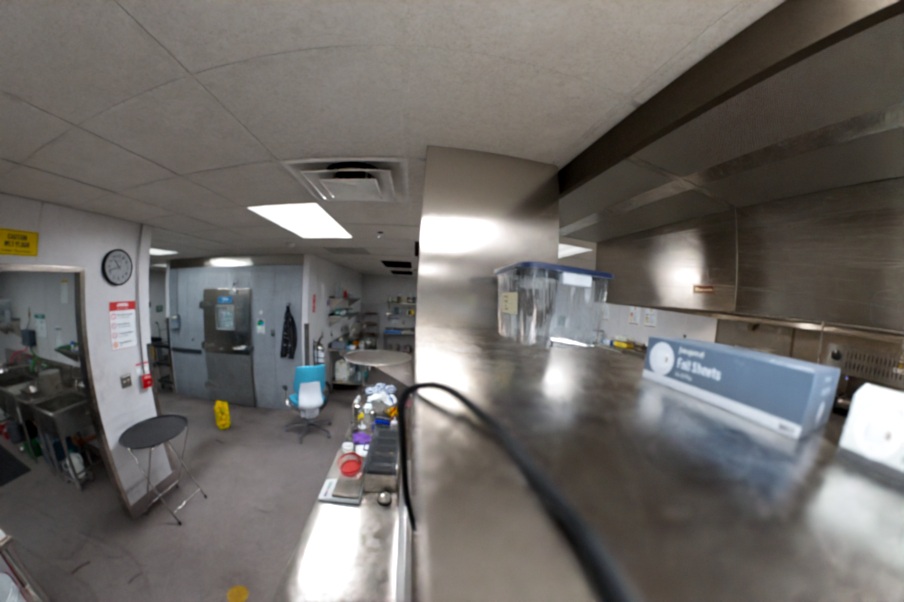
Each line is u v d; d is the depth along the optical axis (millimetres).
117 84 303
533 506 131
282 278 3916
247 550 1494
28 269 614
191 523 1540
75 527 876
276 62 450
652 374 388
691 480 131
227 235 2381
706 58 273
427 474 161
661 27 262
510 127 779
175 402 3620
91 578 637
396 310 8342
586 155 815
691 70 322
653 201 891
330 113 715
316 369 3303
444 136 878
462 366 453
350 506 1271
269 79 506
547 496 130
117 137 505
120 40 194
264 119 688
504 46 434
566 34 363
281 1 279
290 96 598
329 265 4936
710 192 666
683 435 196
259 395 4115
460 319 1042
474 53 465
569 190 981
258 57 415
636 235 1344
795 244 473
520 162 979
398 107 706
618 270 1530
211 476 2205
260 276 3875
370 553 978
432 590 80
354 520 1172
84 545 806
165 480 1788
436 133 860
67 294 1498
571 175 934
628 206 1010
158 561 1070
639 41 318
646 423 230
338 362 5294
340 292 5617
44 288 1422
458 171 966
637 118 536
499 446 200
